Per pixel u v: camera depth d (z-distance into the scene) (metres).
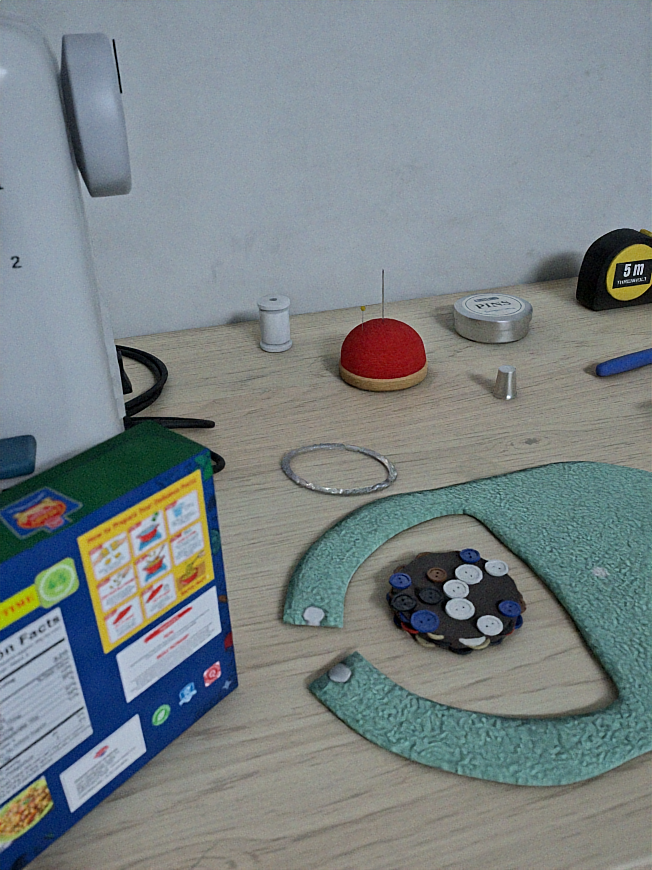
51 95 0.309
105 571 0.277
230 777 0.324
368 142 0.696
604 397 0.592
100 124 0.346
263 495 0.495
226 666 0.351
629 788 0.314
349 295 0.764
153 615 0.303
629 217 0.806
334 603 0.403
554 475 0.497
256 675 0.370
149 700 0.318
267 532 0.463
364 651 0.381
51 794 0.291
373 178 0.713
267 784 0.320
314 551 0.439
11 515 0.264
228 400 0.606
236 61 0.635
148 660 0.309
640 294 0.733
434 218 0.749
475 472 0.510
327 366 0.651
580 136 0.748
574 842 0.296
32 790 0.283
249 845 0.298
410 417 0.574
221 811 0.311
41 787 0.286
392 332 0.605
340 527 0.457
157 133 0.646
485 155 0.732
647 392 0.596
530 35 0.689
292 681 0.366
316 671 0.371
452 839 0.298
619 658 0.366
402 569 0.417
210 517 0.311
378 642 0.385
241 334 0.713
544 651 0.377
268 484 0.506
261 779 0.323
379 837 0.300
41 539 0.253
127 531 0.279
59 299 0.337
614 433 0.547
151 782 0.323
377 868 0.289
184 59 0.624
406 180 0.723
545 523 0.455
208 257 0.708
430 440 0.546
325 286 0.752
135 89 0.625
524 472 0.500
